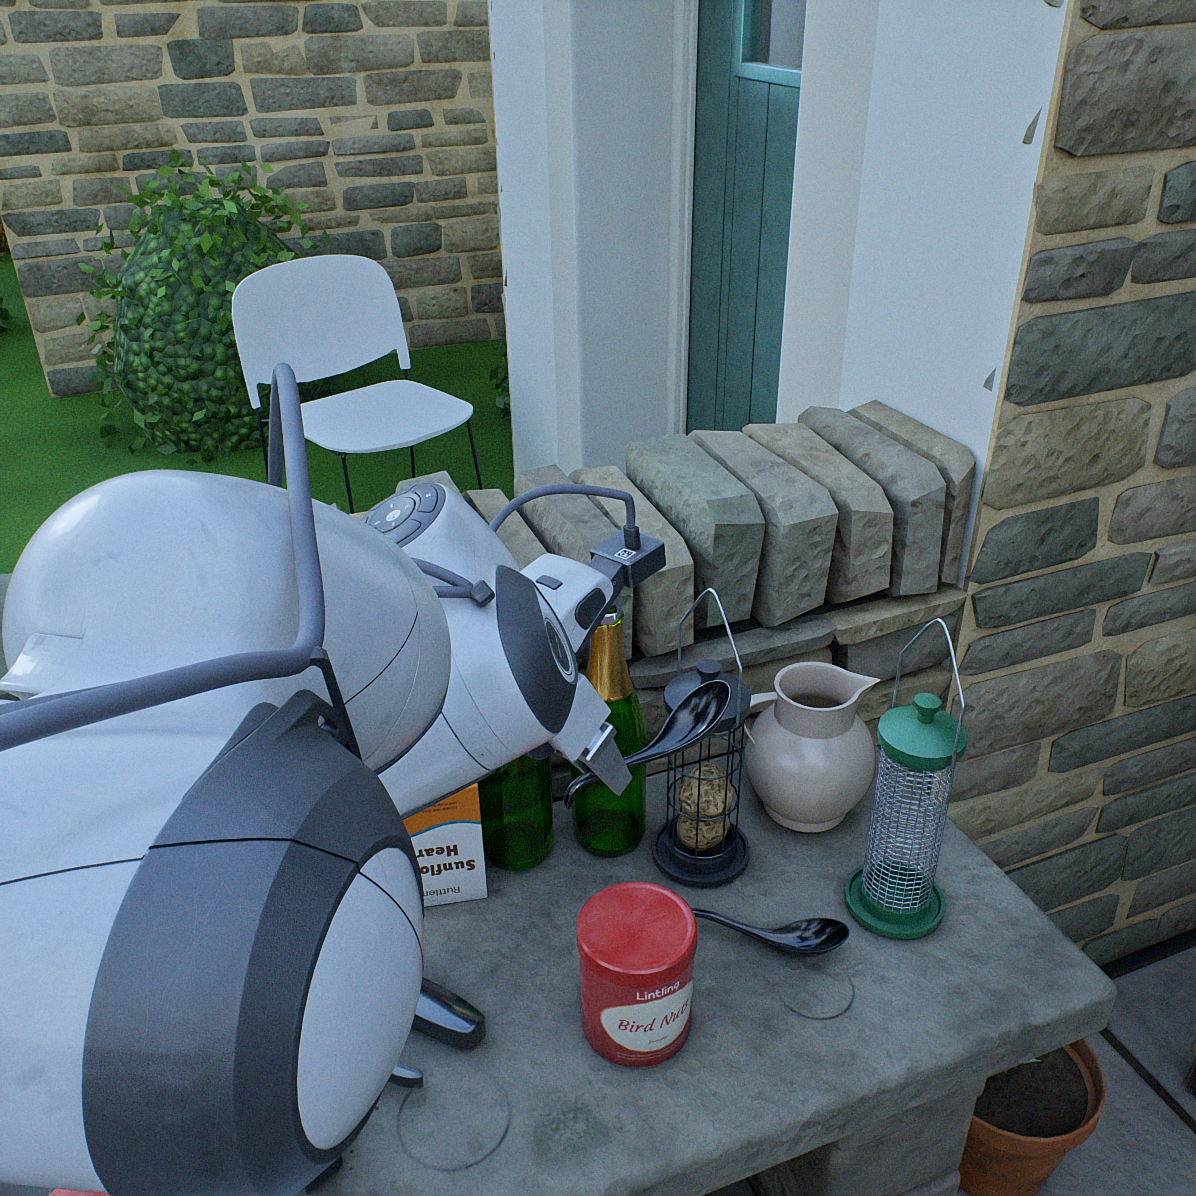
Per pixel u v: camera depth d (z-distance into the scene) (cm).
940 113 128.9
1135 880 192.8
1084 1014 102.7
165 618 30.0
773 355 227.3
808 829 121.1
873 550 132.3
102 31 404.2
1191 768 181.2
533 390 299.6
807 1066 96.3
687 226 248.9
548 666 62.8
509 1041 98.9
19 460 400.6
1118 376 133.1
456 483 377.8
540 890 114.8
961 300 132.0
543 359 286.1
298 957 22.5
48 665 29.7
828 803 116.1
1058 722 161.3
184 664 29.8
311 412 315.0
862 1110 95.5
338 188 459.8
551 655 63.1
